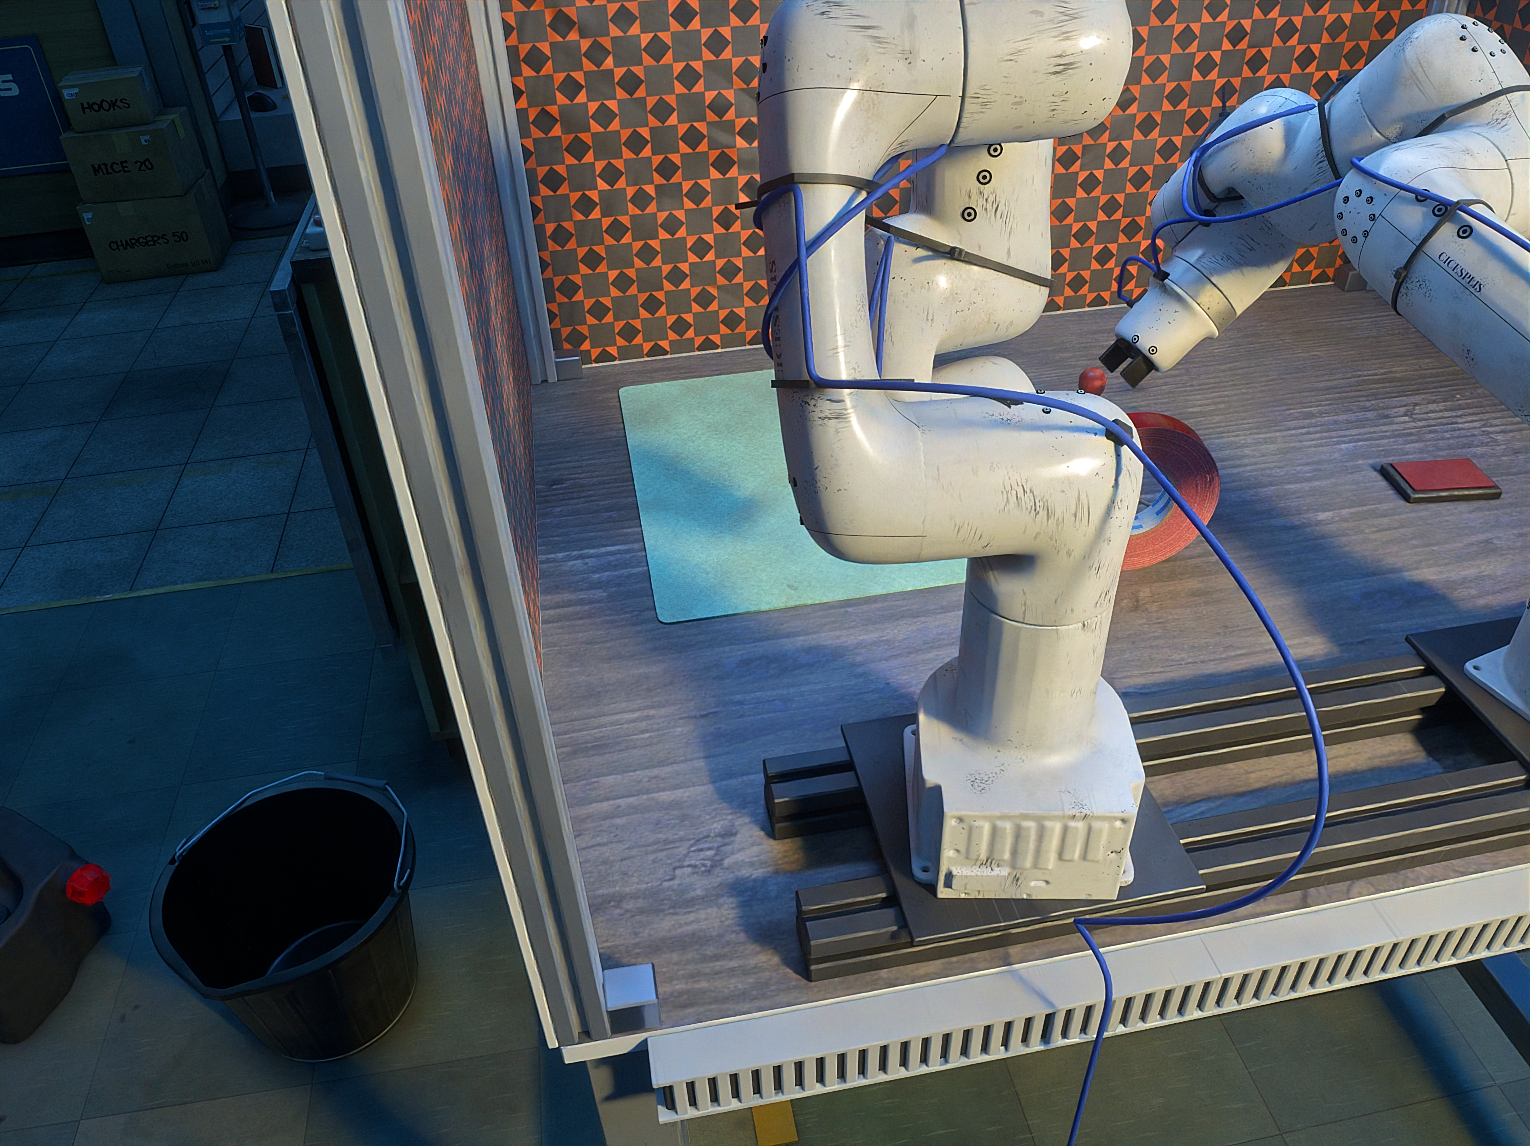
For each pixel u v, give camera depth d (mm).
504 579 452
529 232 1201
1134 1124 1426
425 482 421
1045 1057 1504
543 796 527
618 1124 728
